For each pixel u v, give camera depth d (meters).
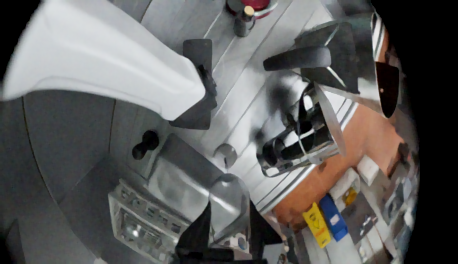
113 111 0.326
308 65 0.091
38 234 0.102
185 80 0.111
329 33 0.071
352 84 0.074
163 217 0.566
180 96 0.122
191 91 0.124
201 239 0.131
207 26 0.205
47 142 0.114
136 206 0.556
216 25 0.202
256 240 0.123
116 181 0.501
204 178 0.325
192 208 0.344
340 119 0.232
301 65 0.100
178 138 0.349
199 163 0.346
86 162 0.289
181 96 0.123
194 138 0.350
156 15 0.189
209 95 0.156
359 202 0.929
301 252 1.631
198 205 0.334
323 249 1.259
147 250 0.893
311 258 1.382
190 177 0.300
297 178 0.353
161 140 0.366
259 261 0.090
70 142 0.190
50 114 0.102
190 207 0.343
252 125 0.309
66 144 0.178
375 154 0.814
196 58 0.237
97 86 0.057
